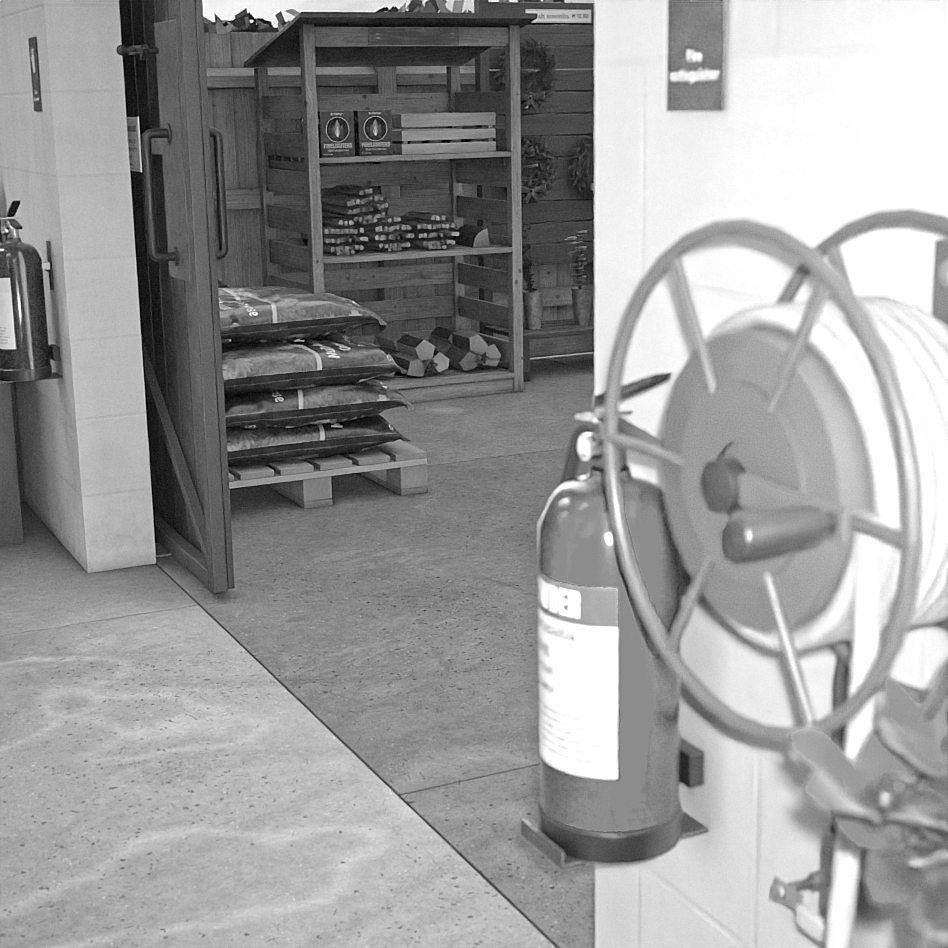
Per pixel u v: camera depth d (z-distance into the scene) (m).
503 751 3.271
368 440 5.328
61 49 4.248
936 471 1.075
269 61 7.017
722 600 1.198
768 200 1.467
